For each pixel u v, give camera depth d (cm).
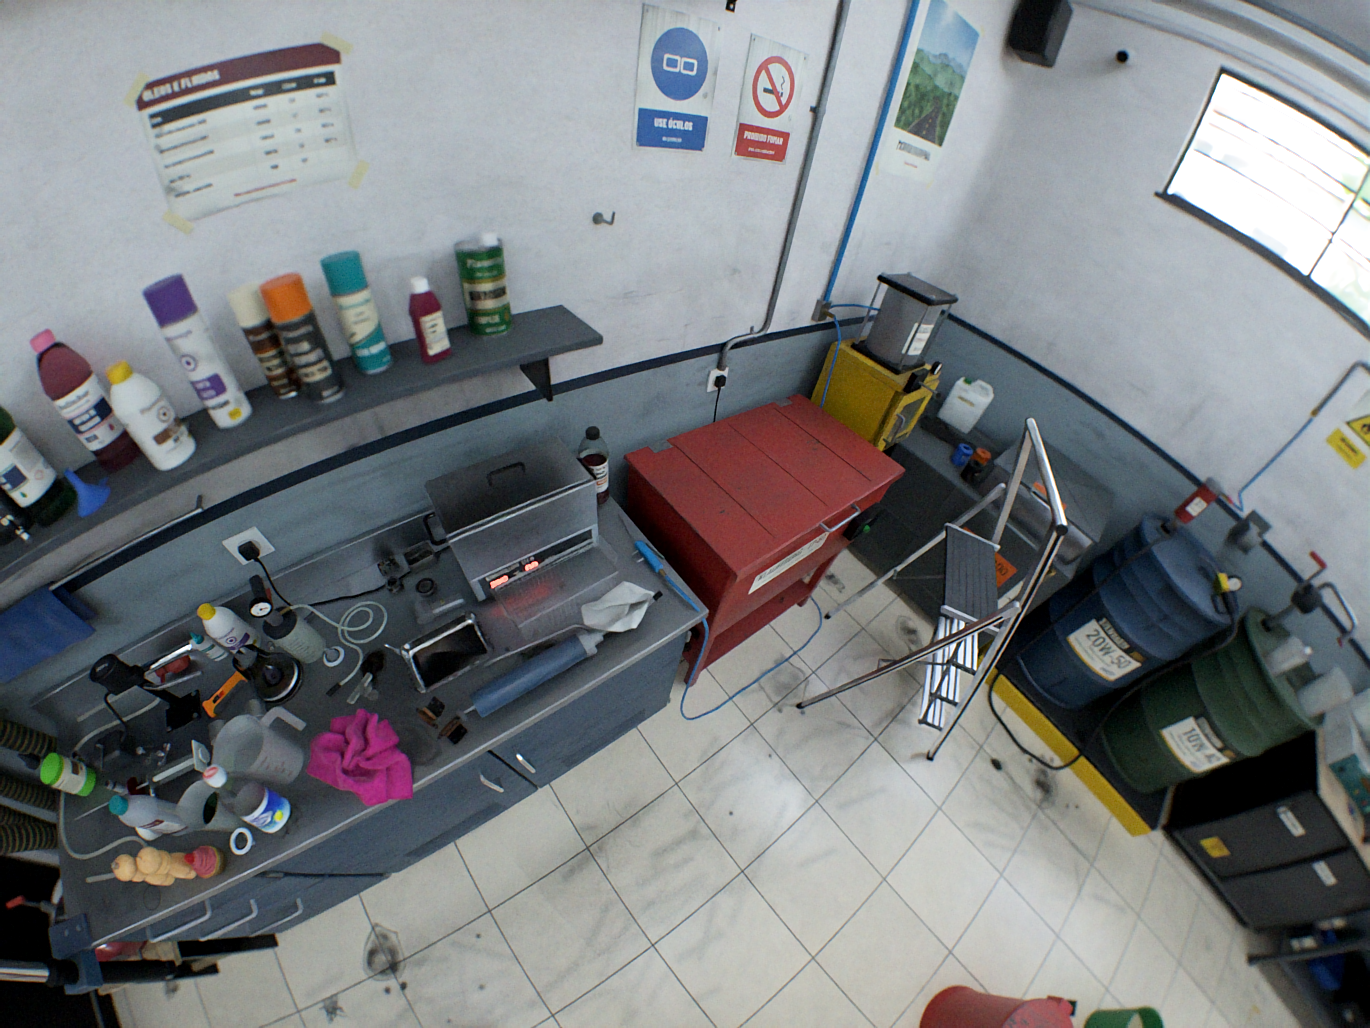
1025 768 168.2
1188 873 127.9
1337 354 71.4
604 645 96.1
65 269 28.3
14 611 38.4
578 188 74.1
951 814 154.2
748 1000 108.3
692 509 117.8
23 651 41.4
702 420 152.9
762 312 132.1
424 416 88.2
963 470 176.1
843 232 126.5
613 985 108.4
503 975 105.4
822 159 100.4
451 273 71.6
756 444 140.6
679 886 131.8
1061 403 174.9
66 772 44.2
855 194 116.8
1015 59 102.9
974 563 127.4
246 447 51.7
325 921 103.1
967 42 89.0
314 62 35.3
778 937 122.7
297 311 48.1
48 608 44.0
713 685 184.0
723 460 133.4
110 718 60.6
